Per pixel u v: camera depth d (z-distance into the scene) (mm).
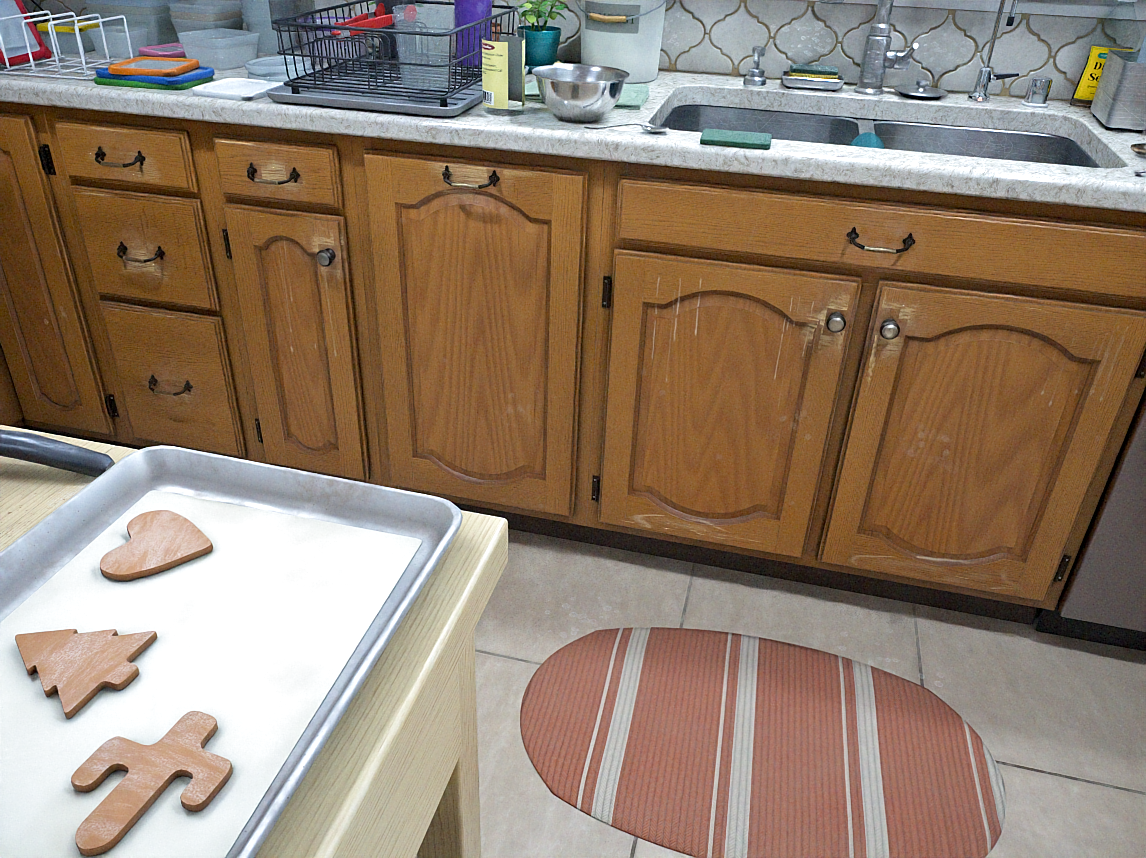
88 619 502
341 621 507
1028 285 1421
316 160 1617
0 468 629
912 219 1412
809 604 1867
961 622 1835
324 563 549
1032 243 1385
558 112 1515
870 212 1422
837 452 1667
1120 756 1559
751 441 1680
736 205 1469
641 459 1763
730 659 1720
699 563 1967
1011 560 1666
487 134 1499
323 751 434
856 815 1438
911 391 1554
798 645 1758
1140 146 1459
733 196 1463
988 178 1343
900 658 1743
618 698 1629
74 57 1907
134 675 464
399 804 502
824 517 1743
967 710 1637
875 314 1509
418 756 522
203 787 405
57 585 525
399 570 545
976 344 1486
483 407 1793
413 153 1582
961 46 1822
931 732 1585
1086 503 1594
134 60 1732
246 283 1786
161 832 392
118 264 1841
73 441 661
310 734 440
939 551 1696
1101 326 1420
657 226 1520
